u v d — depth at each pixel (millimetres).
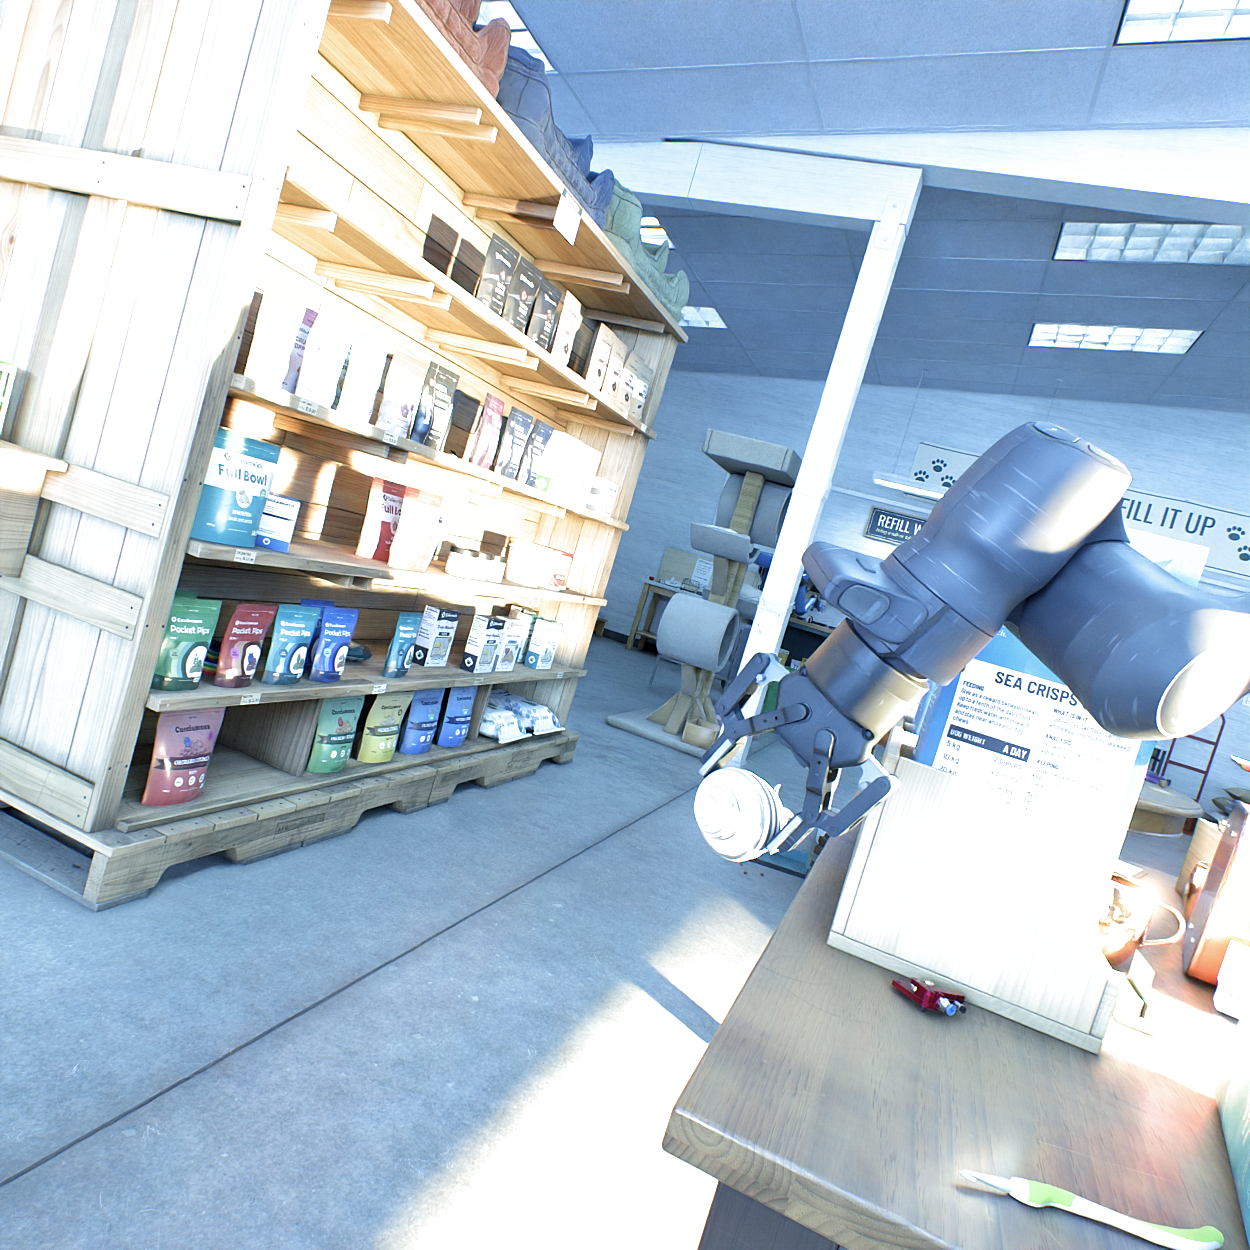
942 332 7823
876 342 8383
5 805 2161
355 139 2501
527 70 2542
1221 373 7704
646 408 4087
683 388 10522
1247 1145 606
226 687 2152
